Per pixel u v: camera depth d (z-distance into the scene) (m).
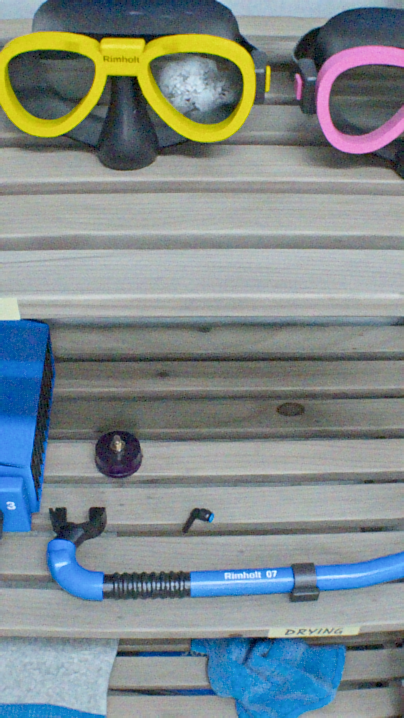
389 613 0.783
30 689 1.125
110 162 0.577
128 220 0.545
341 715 1.103
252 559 0.828
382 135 0.552
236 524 0.863
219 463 0.912
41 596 0.796
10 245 0.541
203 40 0.518
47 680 1.135
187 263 0.514
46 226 0.540
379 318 1.086
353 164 0.594
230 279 0.503
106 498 0.879
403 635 1.189
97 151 0.588
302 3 0.796
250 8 0.800
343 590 0.802
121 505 0.873
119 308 0.499
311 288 0.498
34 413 0.837
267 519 0.862
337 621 0.778
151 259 0.516
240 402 0.974
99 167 0.588
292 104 0.672
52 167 0.589
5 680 1.133
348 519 0.862
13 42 0.527
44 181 0.579
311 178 0.581
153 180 0.580
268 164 0.592
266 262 0.515
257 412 0.964
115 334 1.051
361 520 0.863
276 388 0.990
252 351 1.033
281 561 0.826
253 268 0.511
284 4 0.796
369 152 0.575
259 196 0.565
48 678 1.138
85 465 0.909
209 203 0.558
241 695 1.100
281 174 0.583
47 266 0.511
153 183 0.582
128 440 0.905
